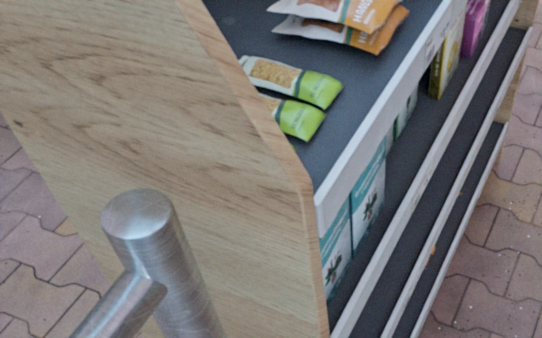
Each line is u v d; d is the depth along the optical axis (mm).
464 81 947
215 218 502
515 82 1616
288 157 419
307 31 591
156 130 436
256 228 490
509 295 1585
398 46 609
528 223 1732
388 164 833
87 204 569
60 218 1657
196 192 481
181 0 338
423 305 1364
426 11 647
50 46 407
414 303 1366
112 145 473
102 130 462
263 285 564
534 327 1532
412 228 1105
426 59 623
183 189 485
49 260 1576
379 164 701
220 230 514
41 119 482
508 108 1689
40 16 387
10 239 1608
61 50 405
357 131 516
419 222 1114
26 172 1748
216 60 361
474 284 1599
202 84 380
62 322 1473
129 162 484
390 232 749
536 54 2204
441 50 847
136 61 386
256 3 640
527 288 1600
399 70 567
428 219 1120
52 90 445
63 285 1534
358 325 982
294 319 597
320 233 494
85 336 397
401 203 793
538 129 1968
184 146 439
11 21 401
